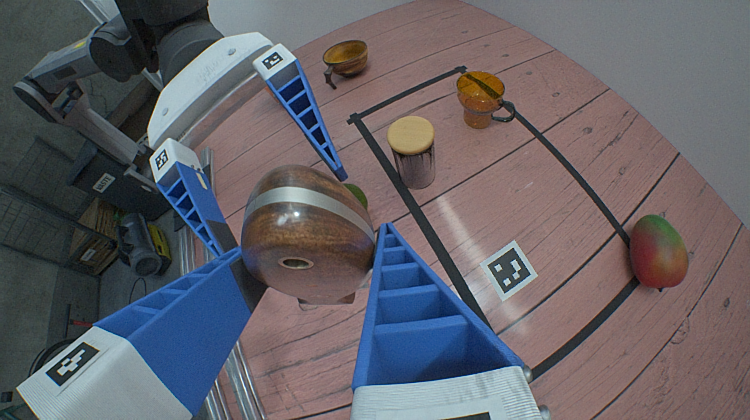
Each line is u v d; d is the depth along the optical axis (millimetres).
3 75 582
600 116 392
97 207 1505
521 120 439
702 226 224
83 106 249
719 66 158
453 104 497
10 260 833
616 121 375
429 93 529
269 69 126
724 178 208
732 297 155
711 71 174
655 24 230
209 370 52
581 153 372
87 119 262
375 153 485
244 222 59
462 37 613
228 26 626
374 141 500
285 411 300
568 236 320
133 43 137
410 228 400
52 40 700
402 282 58
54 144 1102
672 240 189
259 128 625
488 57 548
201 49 134
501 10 608
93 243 1455
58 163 1211
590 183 343
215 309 63
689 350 161
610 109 391
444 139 462
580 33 410
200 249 492
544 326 275
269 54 129
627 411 166
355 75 621
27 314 821
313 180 56
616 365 206
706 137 224
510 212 367
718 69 161
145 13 112
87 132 266
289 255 54
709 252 202
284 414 297
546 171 379
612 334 229
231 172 576
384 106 540
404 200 425
